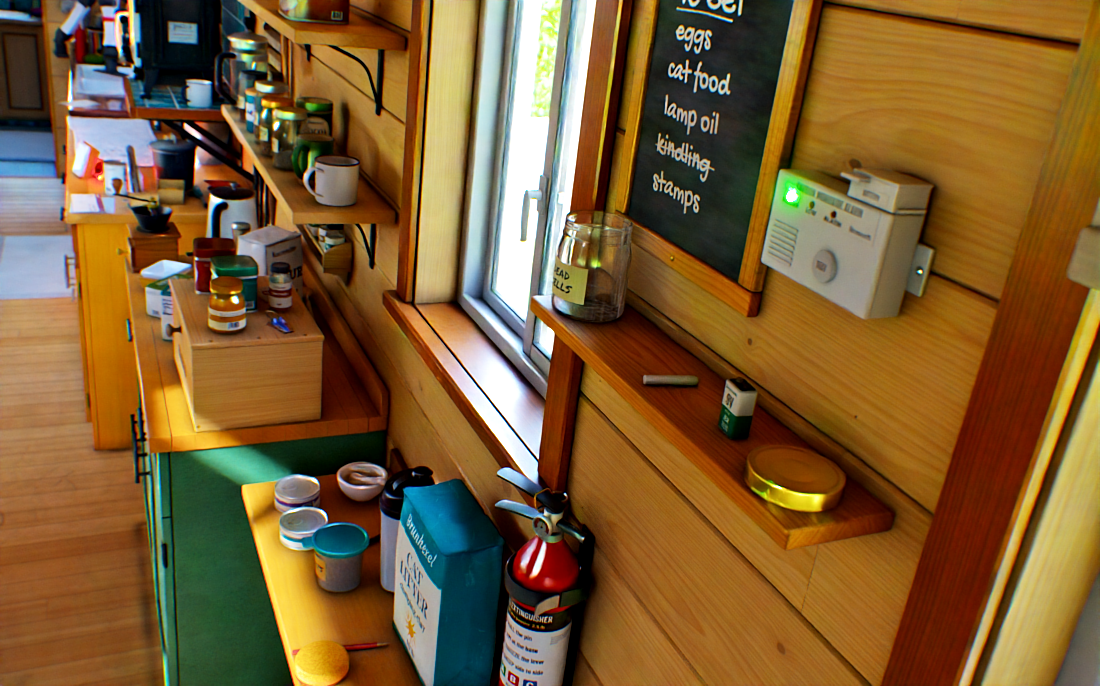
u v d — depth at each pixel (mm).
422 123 1726
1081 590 683
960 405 680
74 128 4155
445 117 1733
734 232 894
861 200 702
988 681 679
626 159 1055
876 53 731
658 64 995
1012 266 612
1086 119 560
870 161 744
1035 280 598
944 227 683
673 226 988
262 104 2171
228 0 3687
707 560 984
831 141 782
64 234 5545
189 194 3495
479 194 1789
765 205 841
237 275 1958
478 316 1783
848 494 755
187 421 1943
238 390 1910
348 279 2339
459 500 1464
